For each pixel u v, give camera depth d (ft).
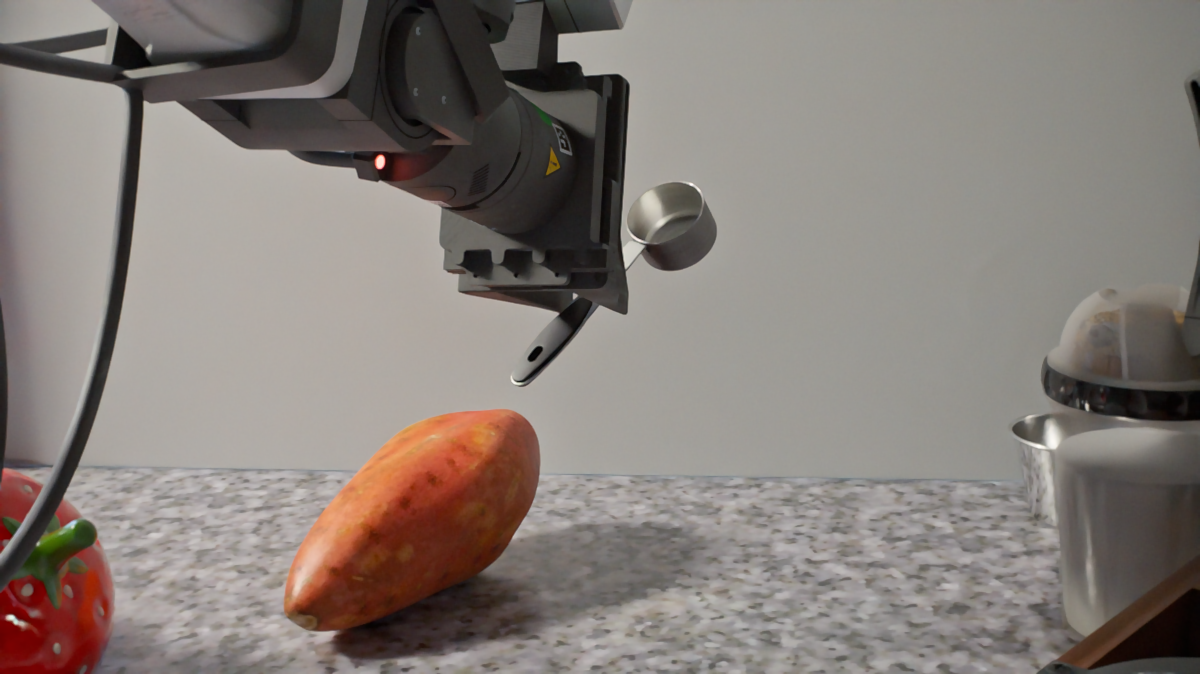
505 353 3.152
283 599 2.575
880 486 3.057
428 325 3.162
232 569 2.720
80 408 1.337
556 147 2.023
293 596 2.331
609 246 2.080
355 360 3.206
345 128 1.572
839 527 2.832
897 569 2.617
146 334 3.264
